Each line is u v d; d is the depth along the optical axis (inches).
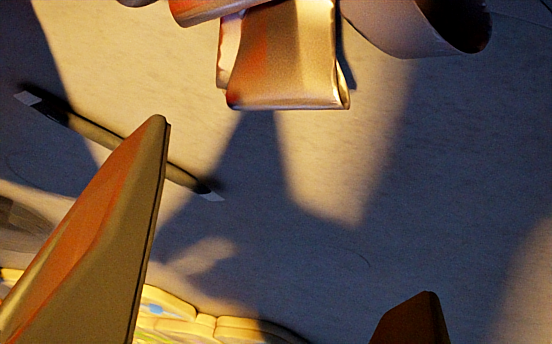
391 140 12.44
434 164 12.88
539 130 11.06
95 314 3.85
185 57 11.48
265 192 15.91
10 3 11.17
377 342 6.40
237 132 13.51
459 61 9.92
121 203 4.36
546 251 15.34
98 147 15.73
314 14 7.81
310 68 7.79
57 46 12.08
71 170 17.44
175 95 12.73
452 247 16.38
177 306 27.60
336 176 14.30
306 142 13.24
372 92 11.17
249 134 13.47
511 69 9.82
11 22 11.69
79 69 12.65
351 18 9.06
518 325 20.82
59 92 13.67
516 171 12.42
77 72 12.77
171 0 7.28
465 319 21.49
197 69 11.74
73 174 17.67
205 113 13.10
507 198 13.46
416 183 13.76
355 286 20.94
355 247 17.86
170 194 17.41
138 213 4.40
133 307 4.07
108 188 4.75
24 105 14.58
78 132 14.38
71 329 3.71
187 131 13.97
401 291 20.36
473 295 19.22
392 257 17.92
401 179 13.75
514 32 9.10
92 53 12.03
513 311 19.71
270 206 16.62
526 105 10.52
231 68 8.82
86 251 4.16
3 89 14.11
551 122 10.78
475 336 23.01
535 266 16.28
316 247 18.54
